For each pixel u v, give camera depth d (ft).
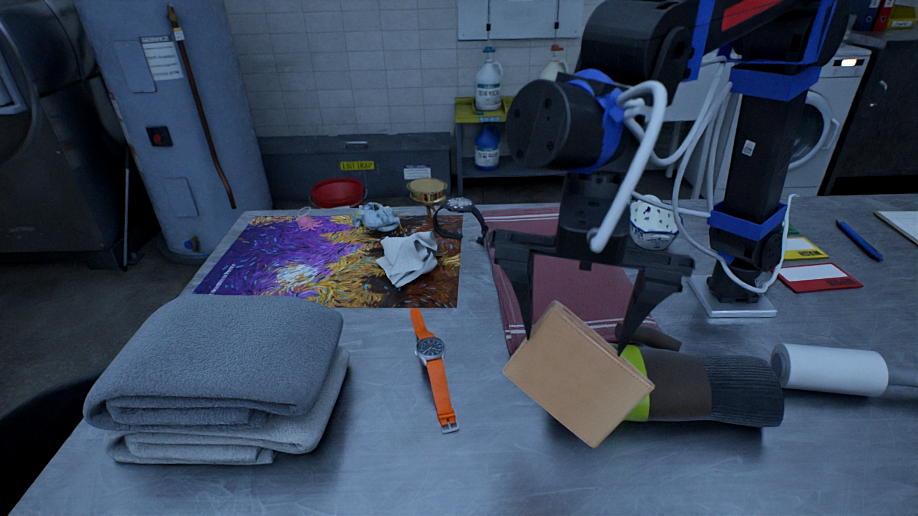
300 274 2.738
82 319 7.215
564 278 2.599
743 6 1.344
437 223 3.065
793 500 1.589
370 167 10.041
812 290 2.498
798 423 1.837
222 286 2.658
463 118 9.476
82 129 7.582
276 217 3.317
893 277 2.590
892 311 2.361
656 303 1.358
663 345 1.949
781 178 1.998
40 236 7.934
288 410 1.639
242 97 7.972
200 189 7.826
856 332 2.244
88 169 7.684
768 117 1.823
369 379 2.072
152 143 7.338
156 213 8.275
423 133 10.665
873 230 2.998
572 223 1.113
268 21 9.628
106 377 1.638
